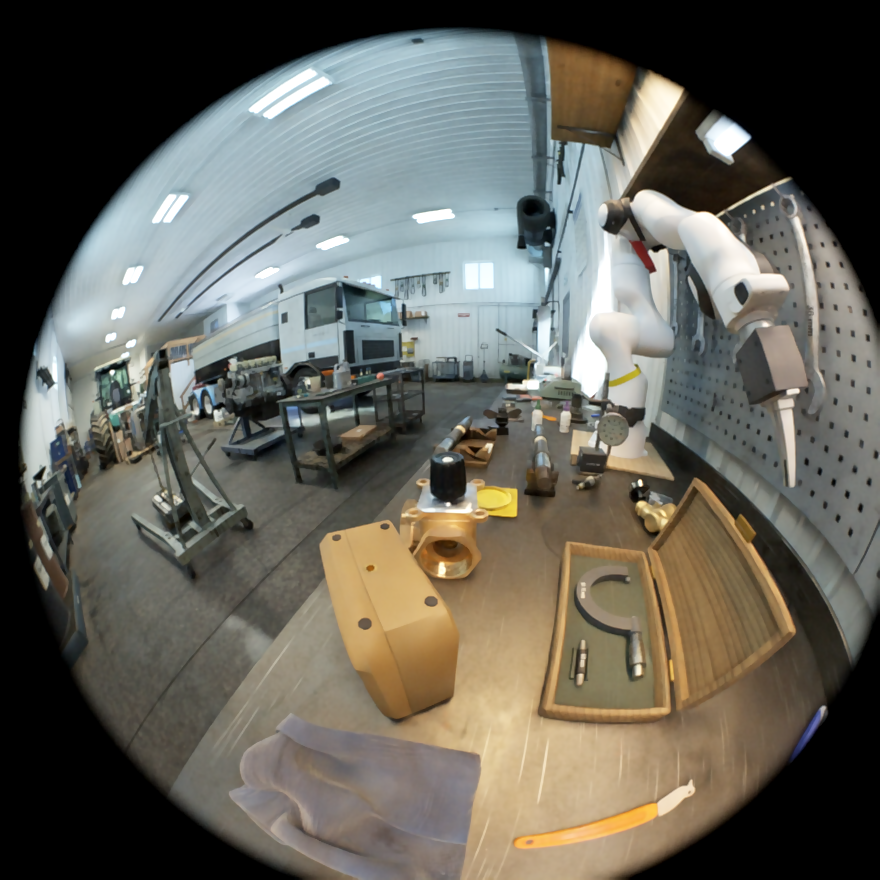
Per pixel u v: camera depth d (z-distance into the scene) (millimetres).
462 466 312
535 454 527
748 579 120
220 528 1423
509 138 2143
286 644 210
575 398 1143
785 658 87
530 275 7728
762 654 64
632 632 203
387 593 145
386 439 3647
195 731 319
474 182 3862
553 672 178
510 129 1865
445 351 9678
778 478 242
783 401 136
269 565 1408
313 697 163
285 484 2433
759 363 150
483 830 62
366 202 4385
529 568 332
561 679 183
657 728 114
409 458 3014
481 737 145
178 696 420
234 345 5222
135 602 725
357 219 5243
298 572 1393
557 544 373
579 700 160
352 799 68
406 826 59
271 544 1595
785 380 119
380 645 116
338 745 107
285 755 79
